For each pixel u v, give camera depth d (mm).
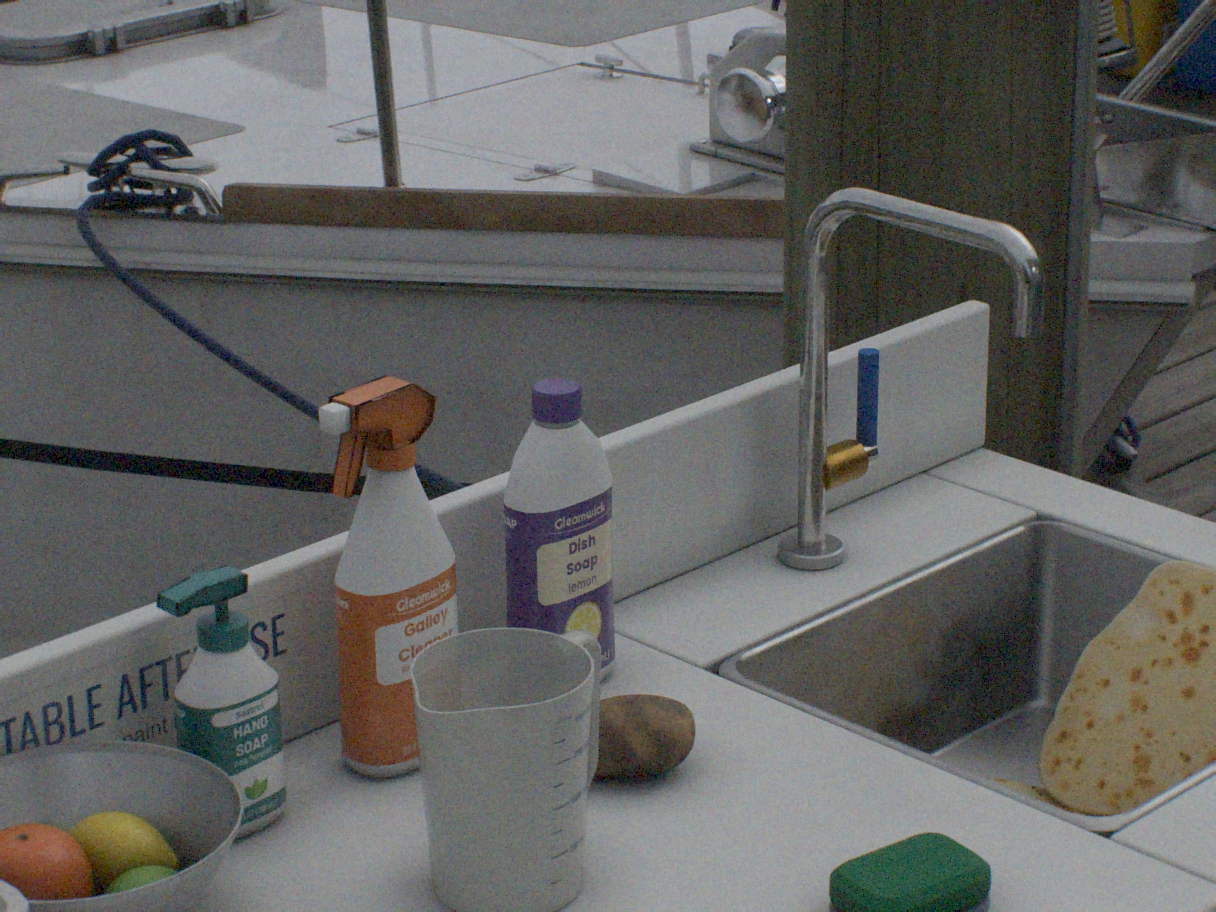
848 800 1938
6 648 4210
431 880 1847
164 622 1914
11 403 4027
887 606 2254
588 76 4516
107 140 4254
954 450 2489
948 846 1815
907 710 2308
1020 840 1886
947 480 2457
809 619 2210
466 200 3708
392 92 3734
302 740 2026
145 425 3969
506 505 2028
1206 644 2236
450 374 3813
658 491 2230
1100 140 3843
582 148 4083
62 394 3992
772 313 3667
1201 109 6309
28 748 1860
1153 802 1934
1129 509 2391
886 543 2332
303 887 1840
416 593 1934
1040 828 1901
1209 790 1946
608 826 1909
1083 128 2679
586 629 2071
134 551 4059
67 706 1874
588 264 3694
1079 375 2840
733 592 2247
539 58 4658
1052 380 2794
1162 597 2273
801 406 2255
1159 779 2211
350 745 1967
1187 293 3505
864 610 2234
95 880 1788
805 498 2279
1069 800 2244
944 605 2307
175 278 3855
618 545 2214
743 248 3640
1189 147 3560
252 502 3972
